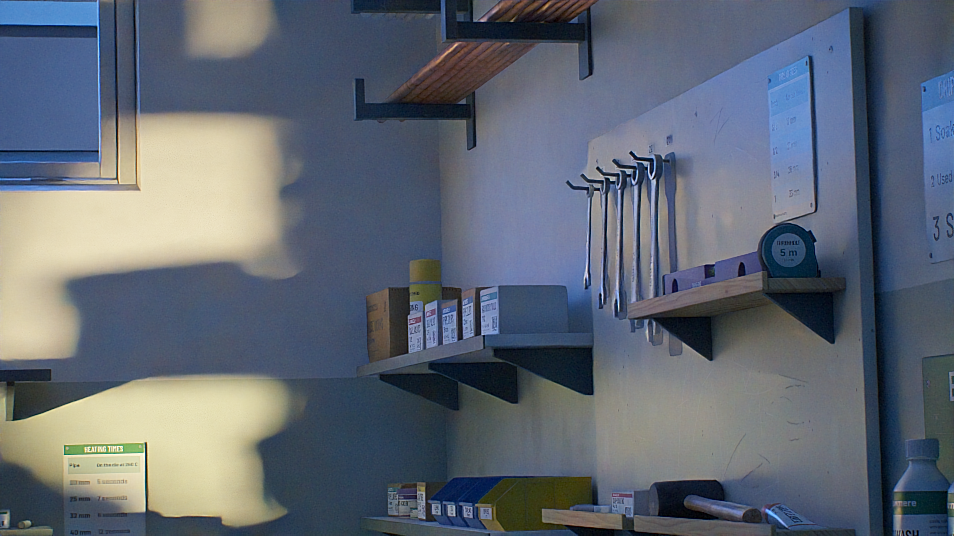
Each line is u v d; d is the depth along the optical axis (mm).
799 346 2890
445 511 4241
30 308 4960
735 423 3130
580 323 4017
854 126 2712
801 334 2883
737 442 3122
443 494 4354
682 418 3358
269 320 5065
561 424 4149
